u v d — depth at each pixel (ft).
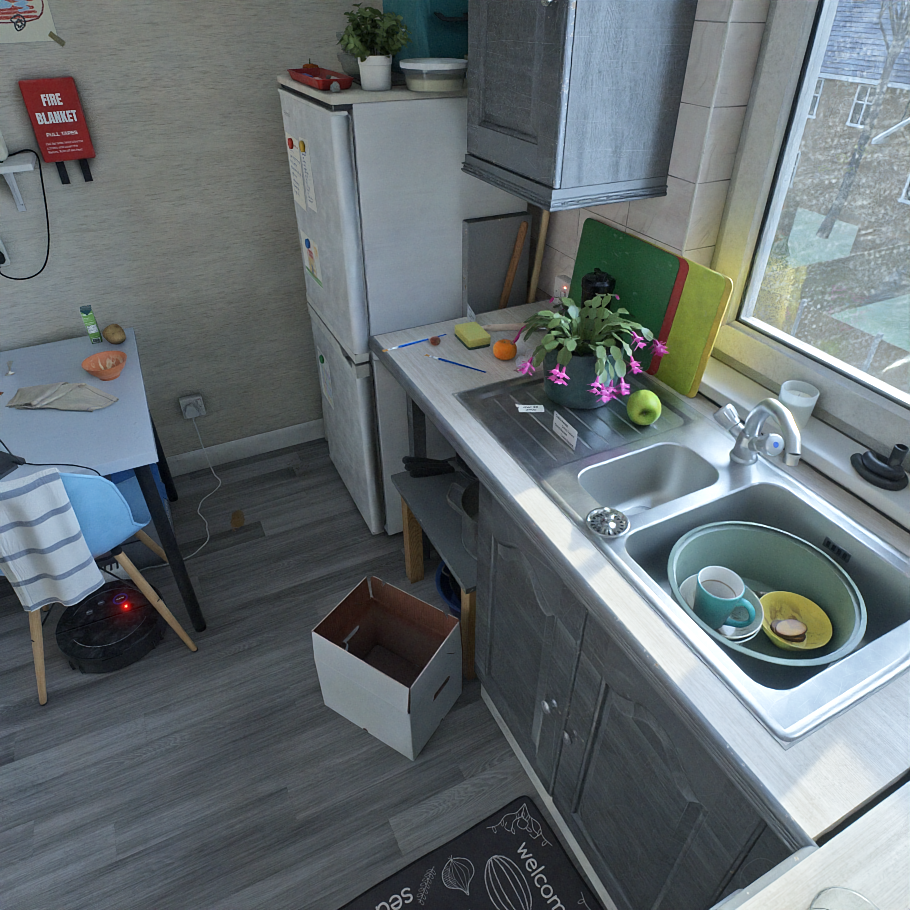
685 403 4.972
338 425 7.903
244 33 6.643
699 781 3.031
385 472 7.312
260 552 7.788
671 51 4.253
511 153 4.753
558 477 4.220
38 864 4.943
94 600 6.779
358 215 5.622
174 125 6.802
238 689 6.258
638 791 3.617
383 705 5.418
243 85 6.895
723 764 2.741
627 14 3.976
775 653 3.748
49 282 7.047
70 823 5.204
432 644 6.092
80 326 7.437
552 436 4.640
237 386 8.751
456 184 5.849
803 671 3.329
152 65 6.431
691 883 3.340
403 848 5.092
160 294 7.660
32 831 5.144
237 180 7.379
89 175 6.627
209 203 7.374
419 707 5.375
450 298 6.473
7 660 6.488
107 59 6.237
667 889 3.615
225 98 6.884
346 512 8.390
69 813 5.269
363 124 5.204
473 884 4.867
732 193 4.706
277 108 7.167
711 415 4.853
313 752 5.743
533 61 4.223
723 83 4.227
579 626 3.754
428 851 5.074
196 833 5.164
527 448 4.518
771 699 2.896
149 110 6.626
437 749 5.775
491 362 5.520
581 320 4.958
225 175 7.293
